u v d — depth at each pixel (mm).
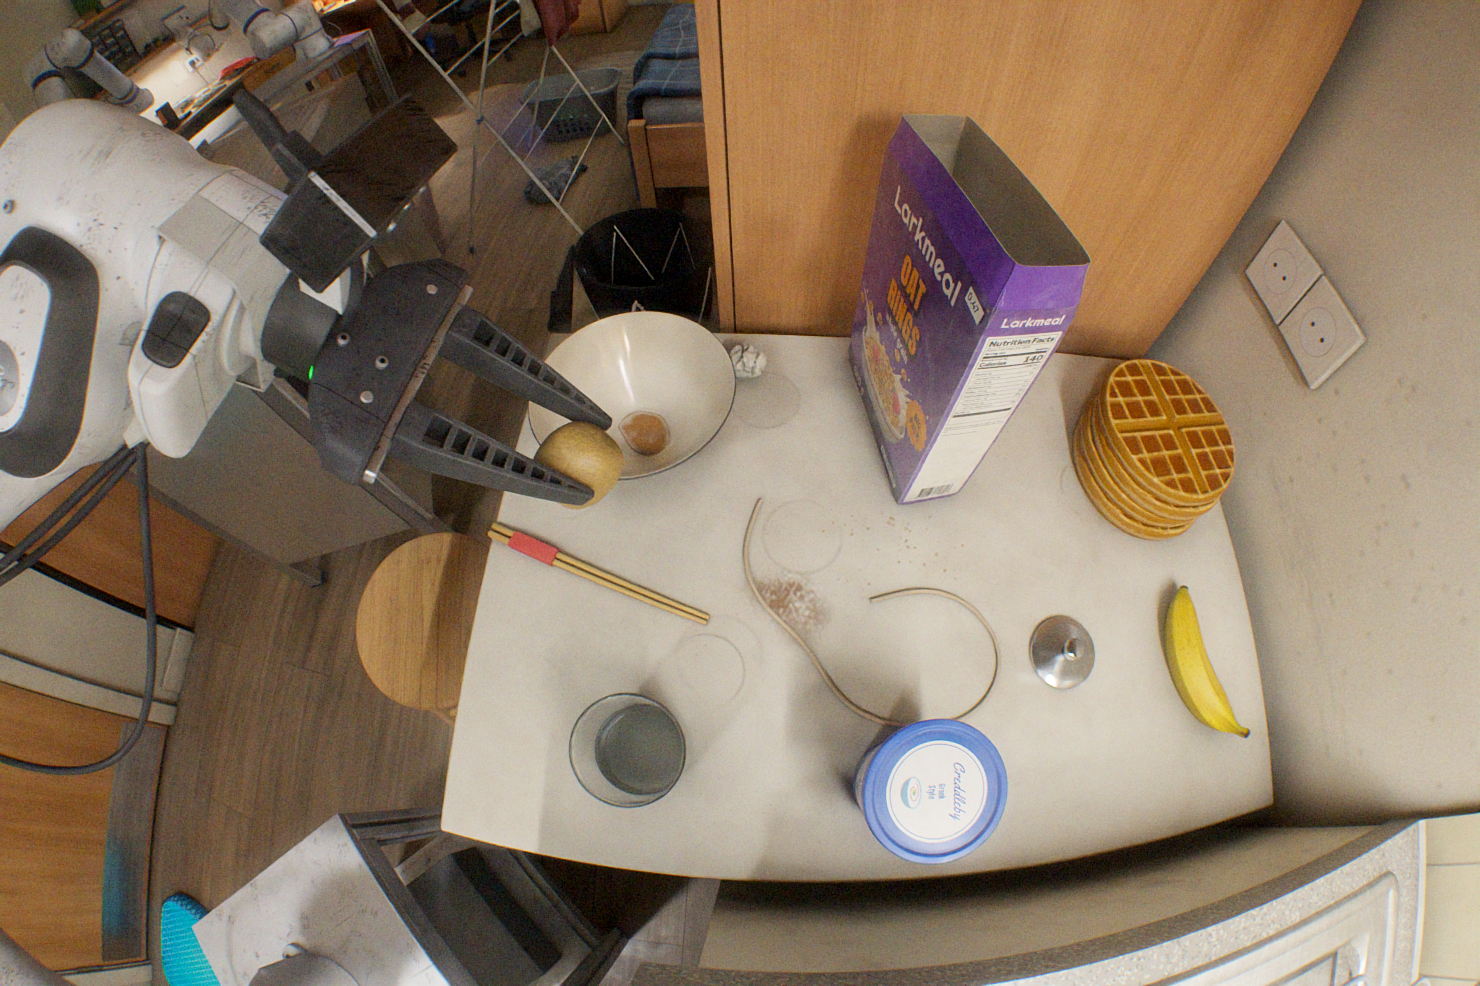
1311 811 284
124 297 143
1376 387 286
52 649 673
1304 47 243
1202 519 482
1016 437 544
